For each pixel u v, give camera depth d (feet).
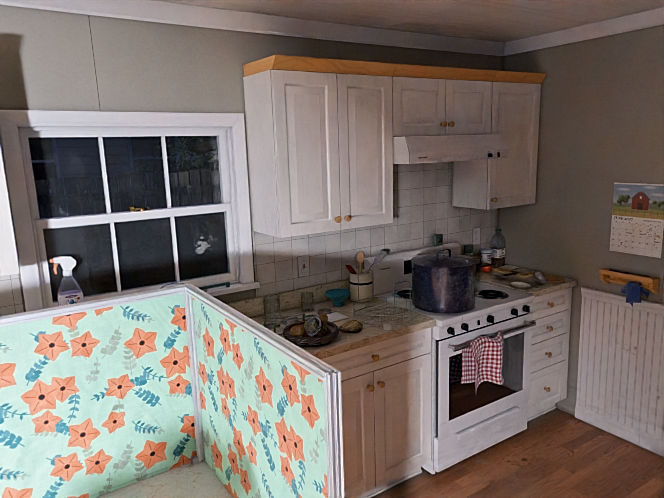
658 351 9.846
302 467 3.750
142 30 7.621
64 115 7.180
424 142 9.059
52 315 4.637
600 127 10.207
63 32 7.094
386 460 8.809
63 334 4.767
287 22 8.664
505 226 12.332
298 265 9.575
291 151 8.093
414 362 8.822
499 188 10.865
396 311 9.267
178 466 5.569
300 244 9.555
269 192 8.295
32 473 4.794
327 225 8.630
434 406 9.216
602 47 9.997
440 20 9.211
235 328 4.469
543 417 11.454
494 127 10.507
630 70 9.638
